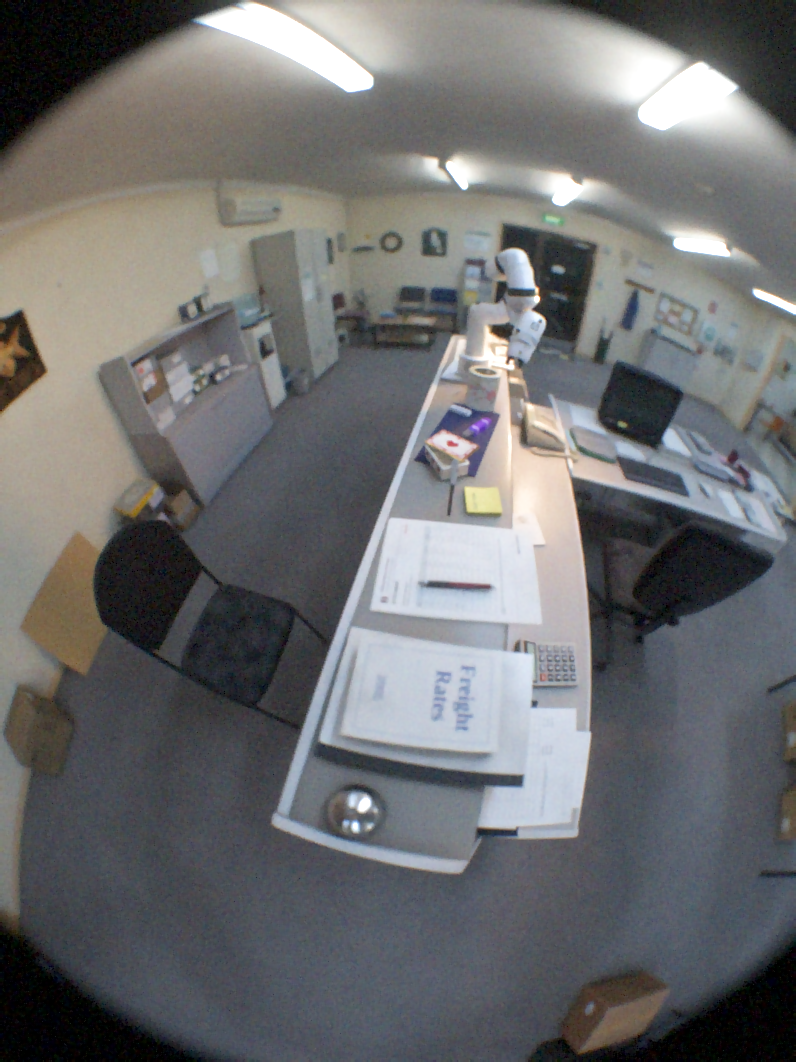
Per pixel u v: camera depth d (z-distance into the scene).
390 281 4.422
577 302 3.908
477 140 1.013
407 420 2.876
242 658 1.033
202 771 1.096
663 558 0.819
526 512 1.137
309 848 0.925
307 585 1.791
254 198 1.638
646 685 1.341
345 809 0.302
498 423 0.902
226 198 1.475
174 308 1.698
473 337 0.978
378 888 0.812
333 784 0.357
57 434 1.123
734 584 0.704
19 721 0.698
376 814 0.306
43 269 0.497
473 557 0.597
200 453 2.044
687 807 0.837
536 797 0.374
